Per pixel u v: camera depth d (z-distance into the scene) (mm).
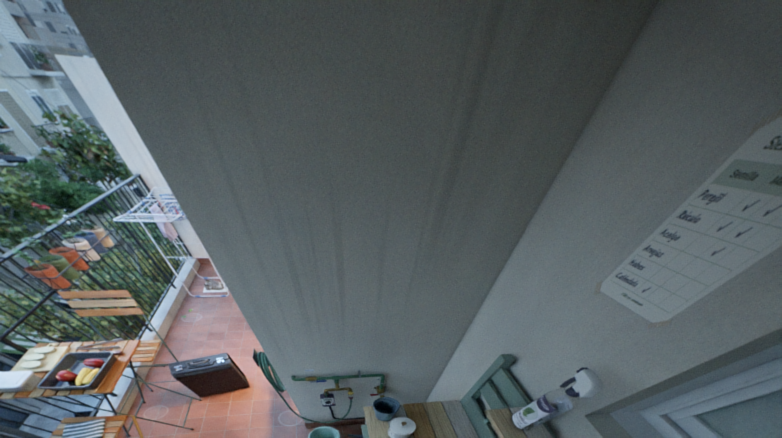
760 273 338
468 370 1123
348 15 370
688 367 421
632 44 426
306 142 488
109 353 1302
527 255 710
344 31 382
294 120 460
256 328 924
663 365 452
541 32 404
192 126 452
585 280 564
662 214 423
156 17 354
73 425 1321
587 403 603
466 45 407
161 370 2224
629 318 492
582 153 530
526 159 555
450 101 461
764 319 340
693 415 545
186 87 412
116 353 1338
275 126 464
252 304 824
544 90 463
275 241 651
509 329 827
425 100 457
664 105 402
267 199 565
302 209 592
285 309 859
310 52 395
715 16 342
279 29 374
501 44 410
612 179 485
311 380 1236
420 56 411
